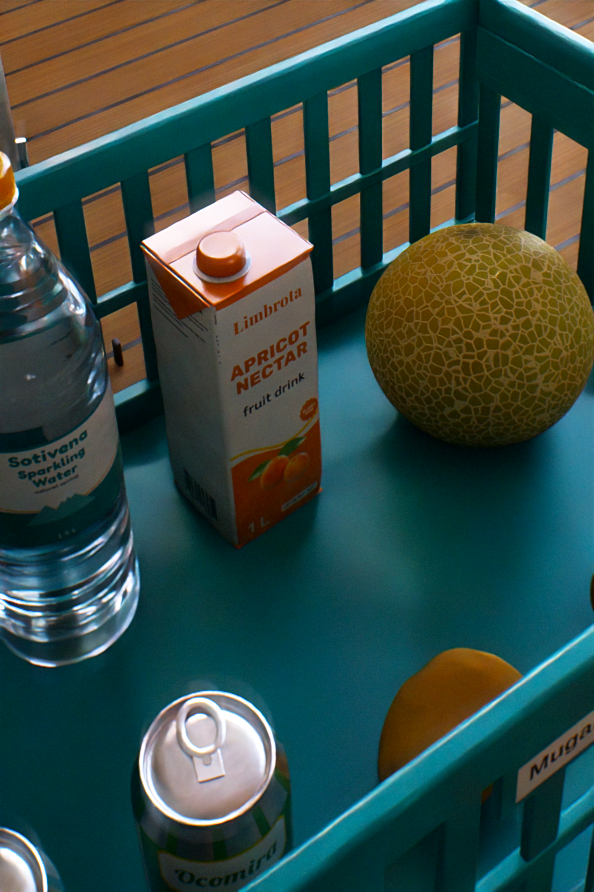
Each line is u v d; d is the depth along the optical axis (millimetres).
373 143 898
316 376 768
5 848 507
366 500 815
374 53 854
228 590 766
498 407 776
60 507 663
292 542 792
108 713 706
